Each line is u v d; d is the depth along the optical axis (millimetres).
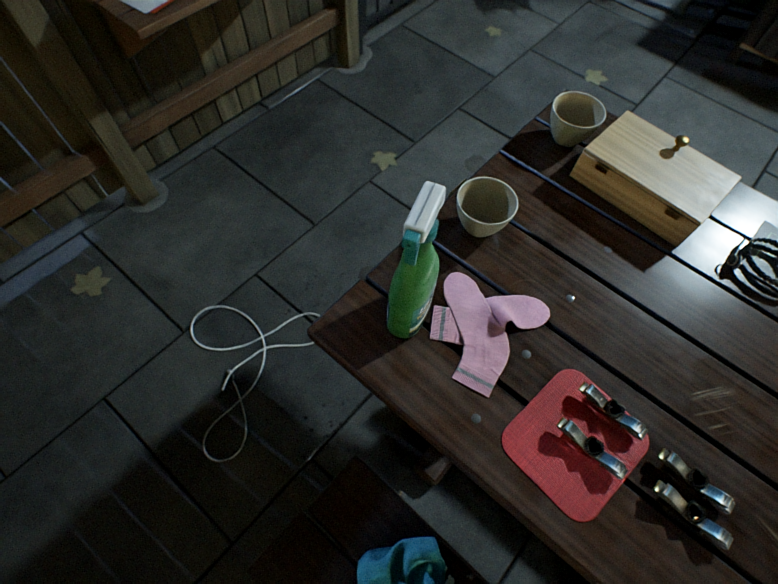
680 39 2380
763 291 755
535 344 699
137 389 1399
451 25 2353
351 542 835
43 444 1314
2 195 1384
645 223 812
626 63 2266
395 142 1942
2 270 1573
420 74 2159
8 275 1565
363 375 664
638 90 2172
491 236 792
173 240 1660
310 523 847
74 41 1292
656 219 791
